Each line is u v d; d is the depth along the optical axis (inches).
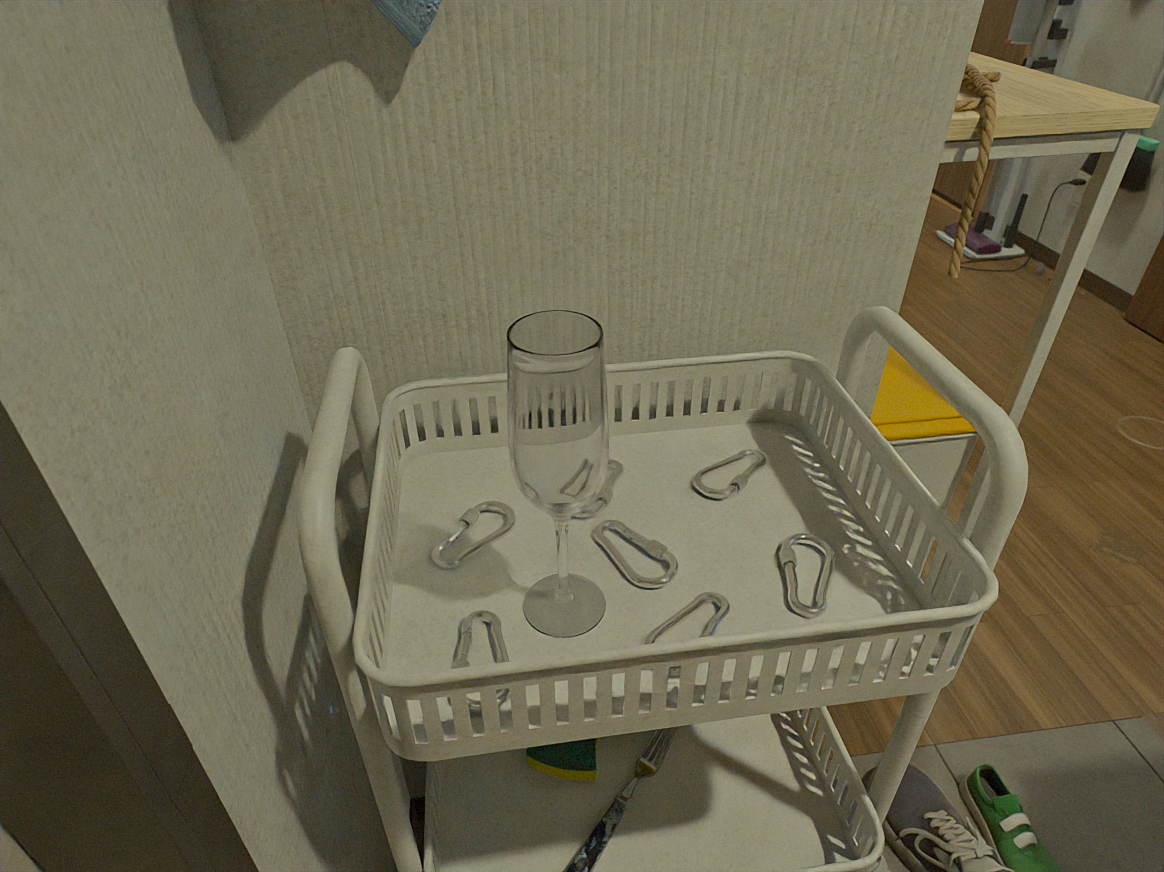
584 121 22.14
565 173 22.93
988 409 17.81
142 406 14.16
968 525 43.16
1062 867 40.67
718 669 16.76
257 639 19.23
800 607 20.22
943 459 42.23
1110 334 88.73
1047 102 30.76
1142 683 49.93
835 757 27.34
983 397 18.19
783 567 21.66
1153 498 64.93
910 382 44.20
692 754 29.76
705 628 20.04
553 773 28.90
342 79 20.59
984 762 45.45
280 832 19.72
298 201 22.27
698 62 21.67
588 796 28.41
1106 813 43.01
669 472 25.49
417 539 22.93
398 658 19.34
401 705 15.98
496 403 25.69
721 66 21.83
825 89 22.64
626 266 25.00
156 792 13.06
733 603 20.74
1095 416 75.04
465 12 20.10
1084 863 40.84
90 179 13.11
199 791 14.75
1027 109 29.87
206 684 15.88
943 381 19.16
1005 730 47.16
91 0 13.86
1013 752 45.97
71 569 11.13
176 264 16.39
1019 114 29.36
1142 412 75.53
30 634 10.22
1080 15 96.02
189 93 18.23
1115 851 41.35
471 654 19.42
